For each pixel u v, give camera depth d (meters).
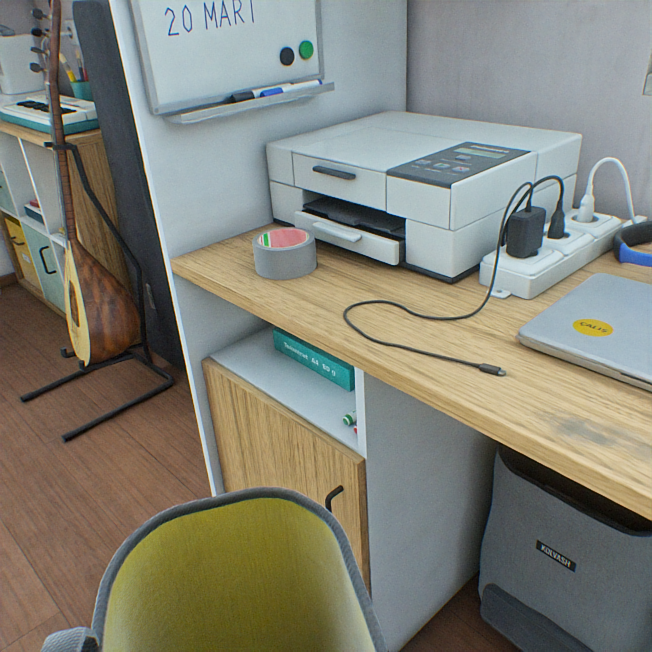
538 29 1.104
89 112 1.982
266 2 1.037
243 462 1.232
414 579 1.176
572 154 1.031
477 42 1.197
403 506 1.055
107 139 1.869
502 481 1.110
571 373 0.712
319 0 1.102
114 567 0.417
